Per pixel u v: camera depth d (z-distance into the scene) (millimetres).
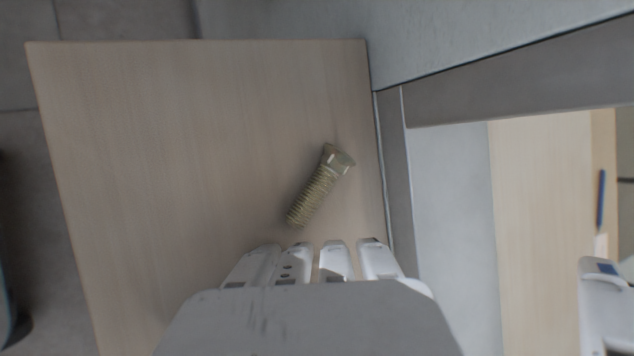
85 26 939
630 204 2253
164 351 85
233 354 82
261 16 447
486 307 262
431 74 195
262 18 445
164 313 192
